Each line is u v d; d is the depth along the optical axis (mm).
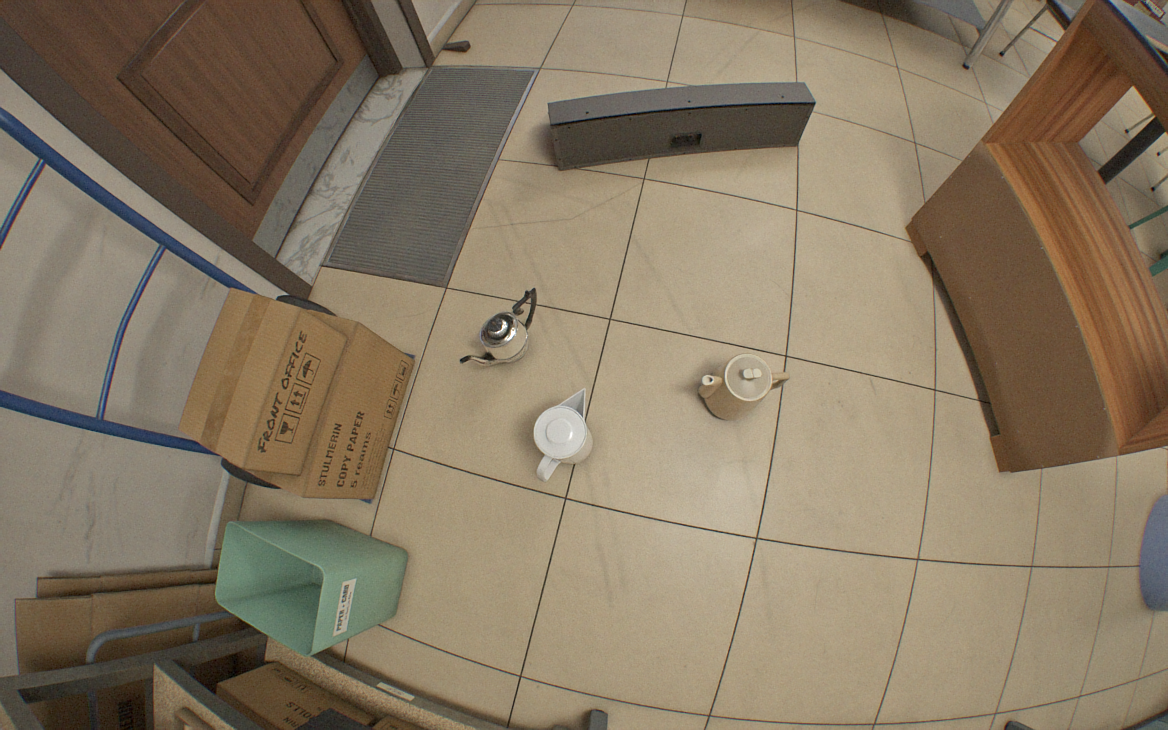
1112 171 856
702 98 1130
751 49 1463
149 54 630
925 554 931
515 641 951
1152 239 1134
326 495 858
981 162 817
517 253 1247
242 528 712
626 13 1564
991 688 777
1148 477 866
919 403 1048
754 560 974
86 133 463
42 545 454
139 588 661
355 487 969
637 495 1040
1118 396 590
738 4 1564
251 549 785
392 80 1534
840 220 1220
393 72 1533
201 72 802
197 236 821
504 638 955
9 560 365
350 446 928
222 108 915
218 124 923
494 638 955
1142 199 1200
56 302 494
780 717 845
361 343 907
